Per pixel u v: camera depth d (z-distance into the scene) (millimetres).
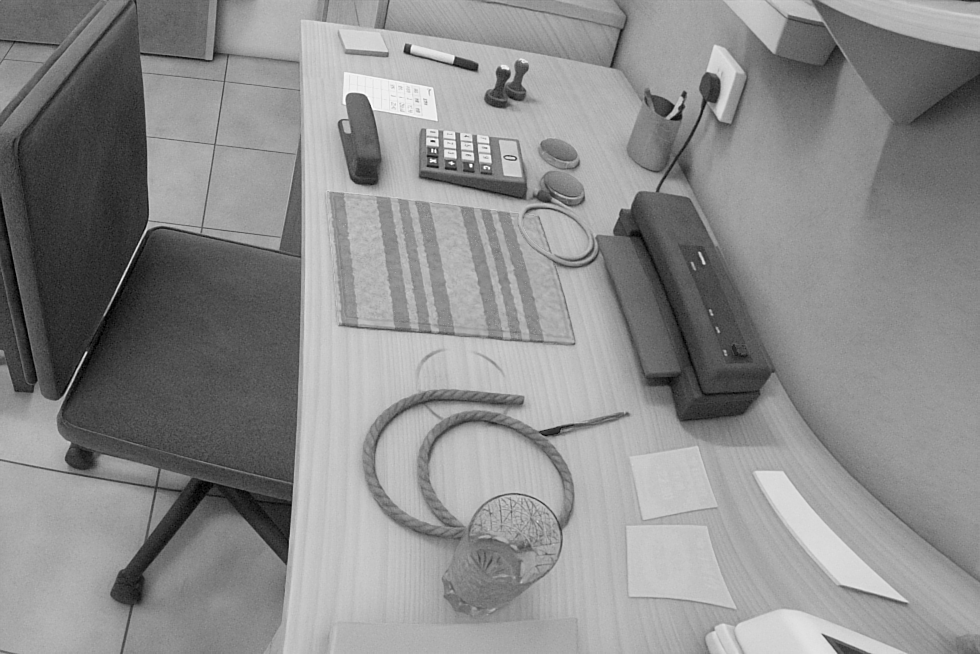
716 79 855
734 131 844
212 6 2688
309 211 938
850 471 552
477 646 461
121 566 1297
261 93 2647
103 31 1015
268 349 1137
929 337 510
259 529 1262
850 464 552
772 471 551
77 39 985
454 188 976
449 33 1383
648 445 616
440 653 463
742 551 493
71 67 930
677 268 717
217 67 2793
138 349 1124
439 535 566
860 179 575
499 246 874
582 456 623
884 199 550
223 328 1170
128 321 1173
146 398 1056
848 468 553
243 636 1173
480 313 786
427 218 919
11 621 1200
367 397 707
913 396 516
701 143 953
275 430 1011
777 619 385
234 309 1197
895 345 530
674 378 658
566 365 721
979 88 504
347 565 563
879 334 542
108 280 1142
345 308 798
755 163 776
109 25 1033
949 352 500
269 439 999
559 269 843
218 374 1096
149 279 1253
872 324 548
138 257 1312
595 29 1298
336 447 662
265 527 1258
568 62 1293
